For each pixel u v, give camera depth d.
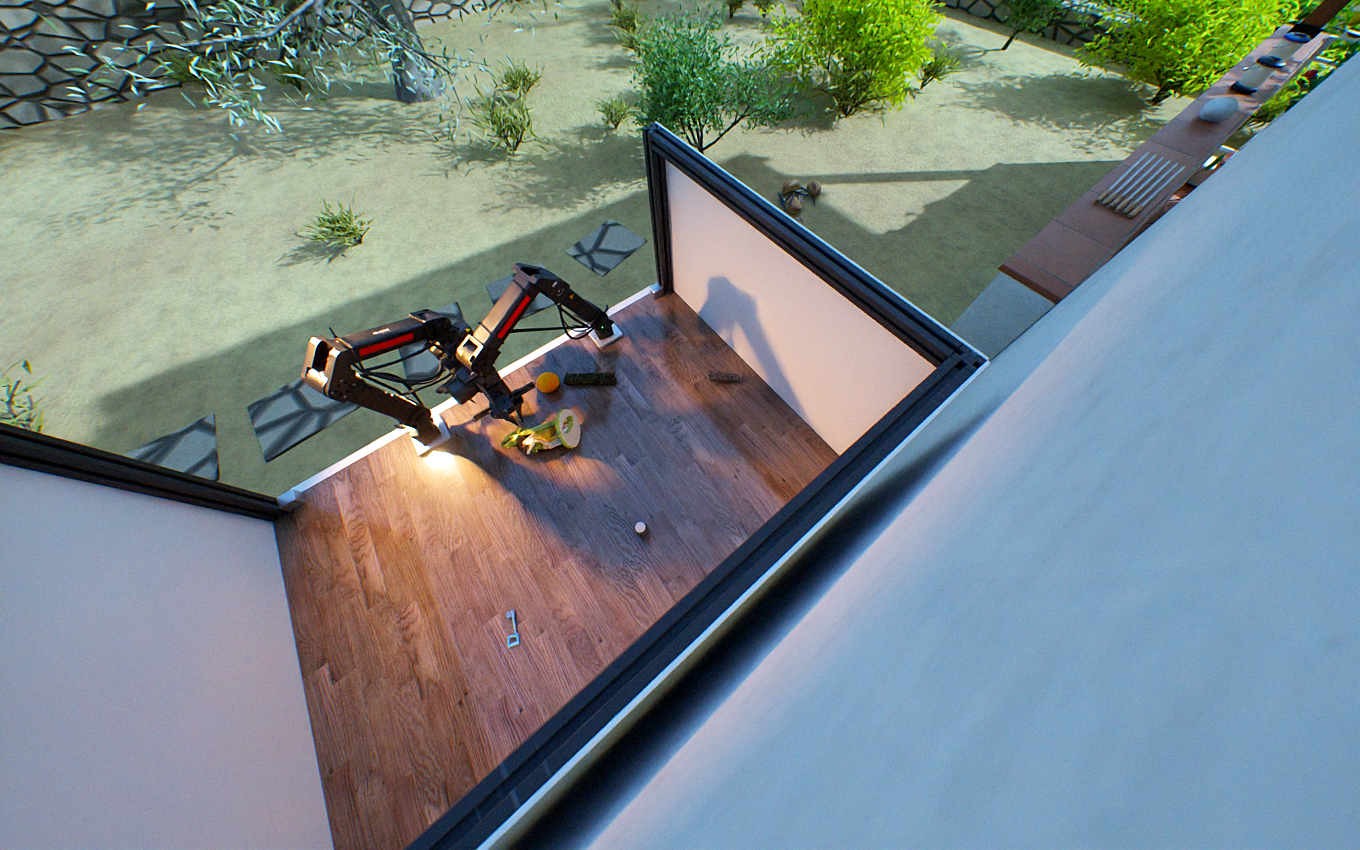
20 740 0.514
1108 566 0.144
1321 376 0.140
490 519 1.075
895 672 0.198
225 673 0.767
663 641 0.446
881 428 0.569
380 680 0.894
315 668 0.907
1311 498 0.107
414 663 0.909
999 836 0.097
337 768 0.818
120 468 0.770
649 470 1.142
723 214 0.996
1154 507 0.151
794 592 0.645
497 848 0.912
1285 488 0.115
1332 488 0.104
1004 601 0.176
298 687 0.878
